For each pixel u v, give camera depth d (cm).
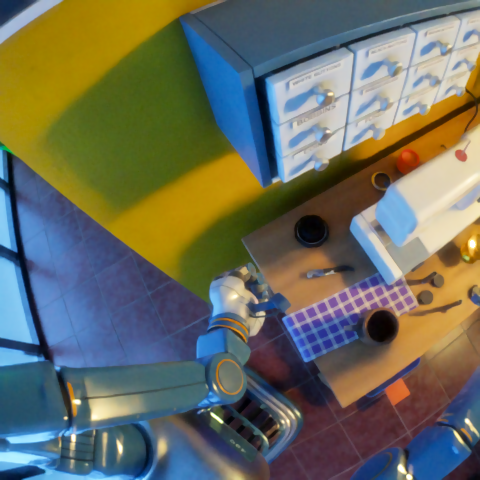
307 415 138.0
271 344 153.2
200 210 79.9
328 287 83.8
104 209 61.8
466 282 76.8
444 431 31.0
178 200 72.0
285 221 92.1
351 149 90.6
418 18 31.8
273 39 31.2
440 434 31.1
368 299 80.6
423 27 31.8
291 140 40.3
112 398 27.3
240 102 35.1
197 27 34.3
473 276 76.9
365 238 80.1
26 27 26.7
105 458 47.9
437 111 96.4
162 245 84.8
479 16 32.2
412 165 85.2
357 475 35.4
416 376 134.6
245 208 90.0
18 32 26.6
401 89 41.3
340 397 73.3
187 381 34.7
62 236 195.4
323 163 44.6
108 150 50.3
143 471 53.2
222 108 45.6
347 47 33.5
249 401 123.2
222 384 37.3
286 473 128.5
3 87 31.2
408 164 85.5
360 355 76.2
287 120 36.6
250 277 54.4
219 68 34.4
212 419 73.0
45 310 179.1
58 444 36.4
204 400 37.7
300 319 81.9
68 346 168.6
